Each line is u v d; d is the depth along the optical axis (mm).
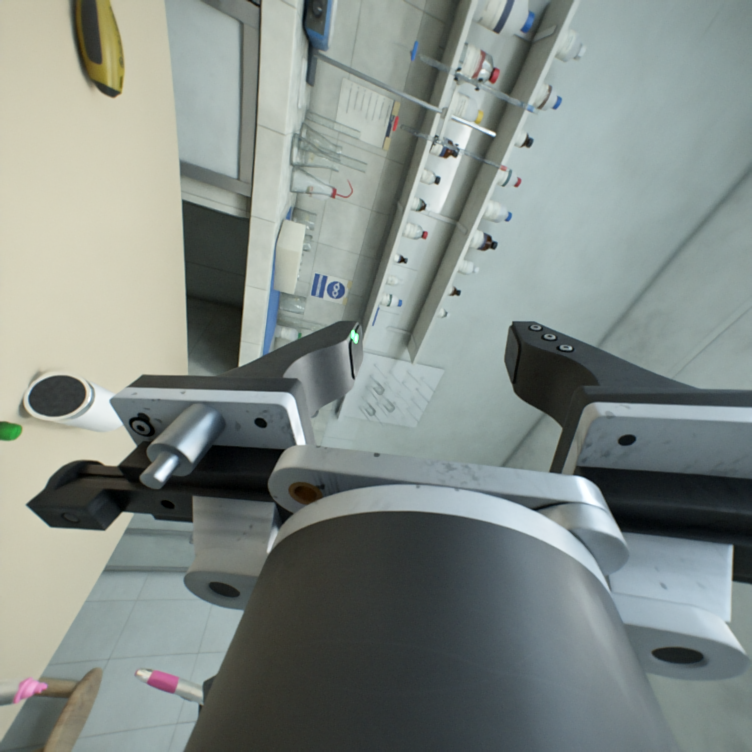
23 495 440
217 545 65
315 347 117
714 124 1427
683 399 64
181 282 804
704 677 53
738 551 61
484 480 52
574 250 1686
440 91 1148
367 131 1311
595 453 66
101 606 1908
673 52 1281
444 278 1578
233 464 75
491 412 2344
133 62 499
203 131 805
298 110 971
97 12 390
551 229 1613
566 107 1335
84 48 398
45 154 377
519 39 1210
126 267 559
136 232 570
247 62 738
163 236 668
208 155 833
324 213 1477
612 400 65
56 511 77
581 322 1952
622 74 1297
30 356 402
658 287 1790
